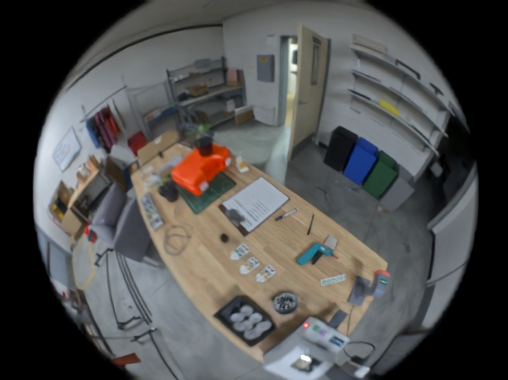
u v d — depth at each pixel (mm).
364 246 586
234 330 376
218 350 776
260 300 487
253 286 526
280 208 753
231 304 473
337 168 2127
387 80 868
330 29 802
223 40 1985
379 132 1517
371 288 347
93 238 1329
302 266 569
